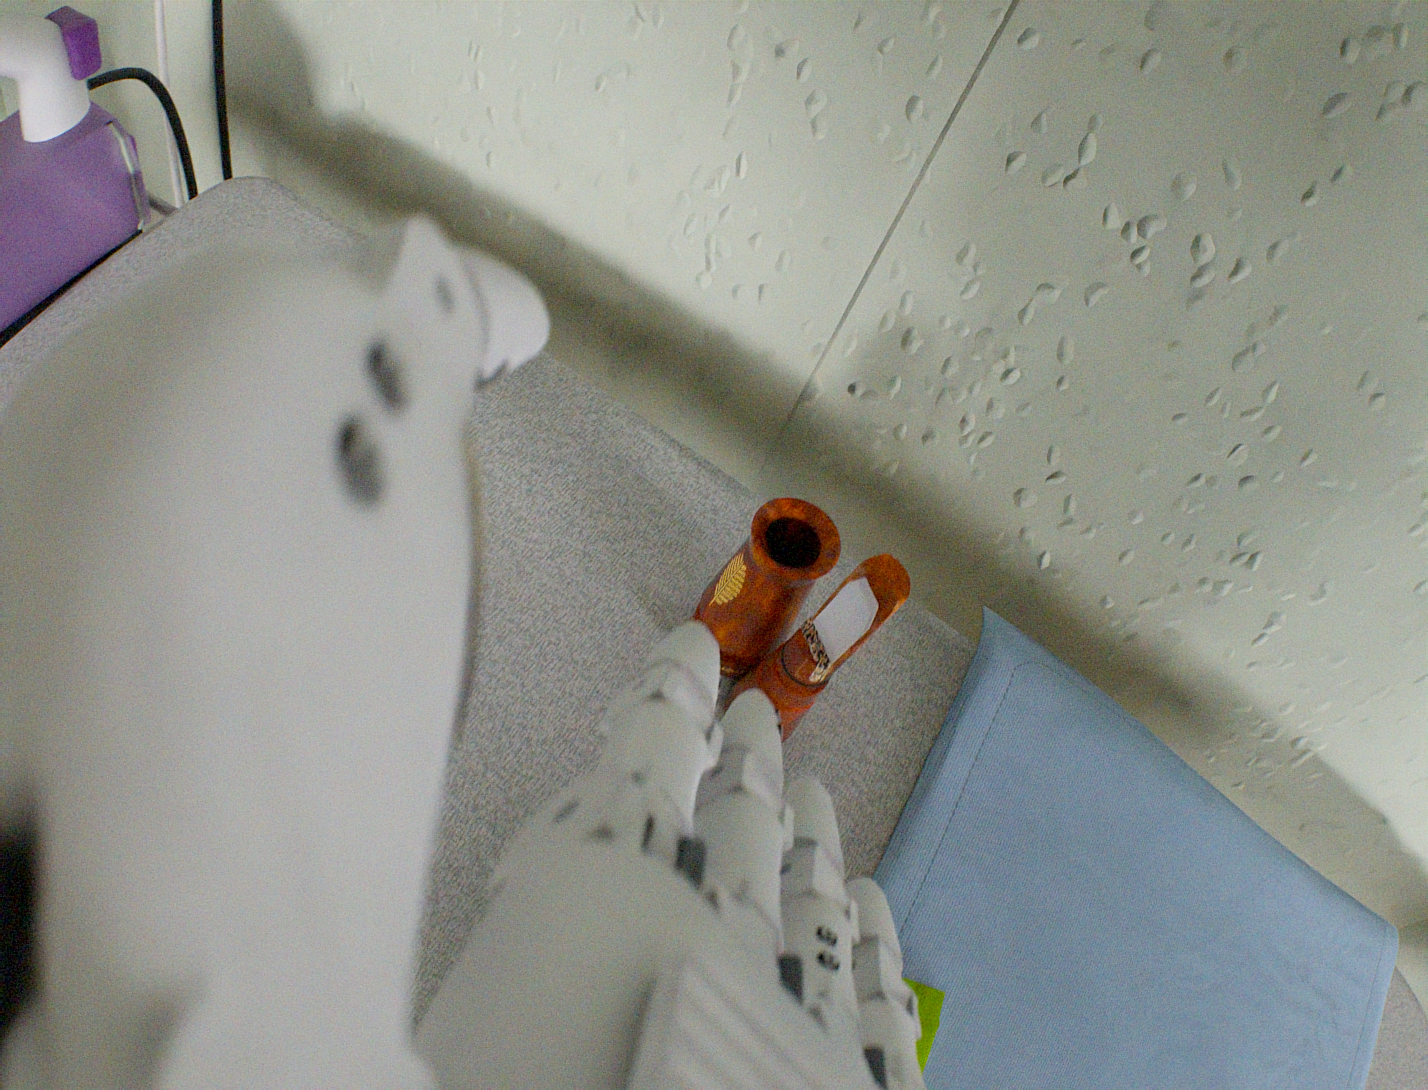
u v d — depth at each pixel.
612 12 0.298
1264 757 0.393
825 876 0.138
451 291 0.057
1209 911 0.295
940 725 0.308
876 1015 0.122
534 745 0.265
